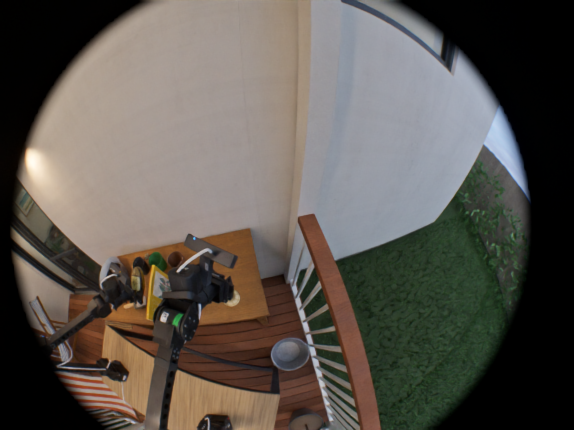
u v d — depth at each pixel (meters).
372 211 1.163
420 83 0.347
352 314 0.555
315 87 0.356
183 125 0.453
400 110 0.502
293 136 0.596
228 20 0.186
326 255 0.703
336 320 0.549
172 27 0.148
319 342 1.327
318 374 1.033
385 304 1.460
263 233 1.061
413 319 1.283
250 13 0.176
